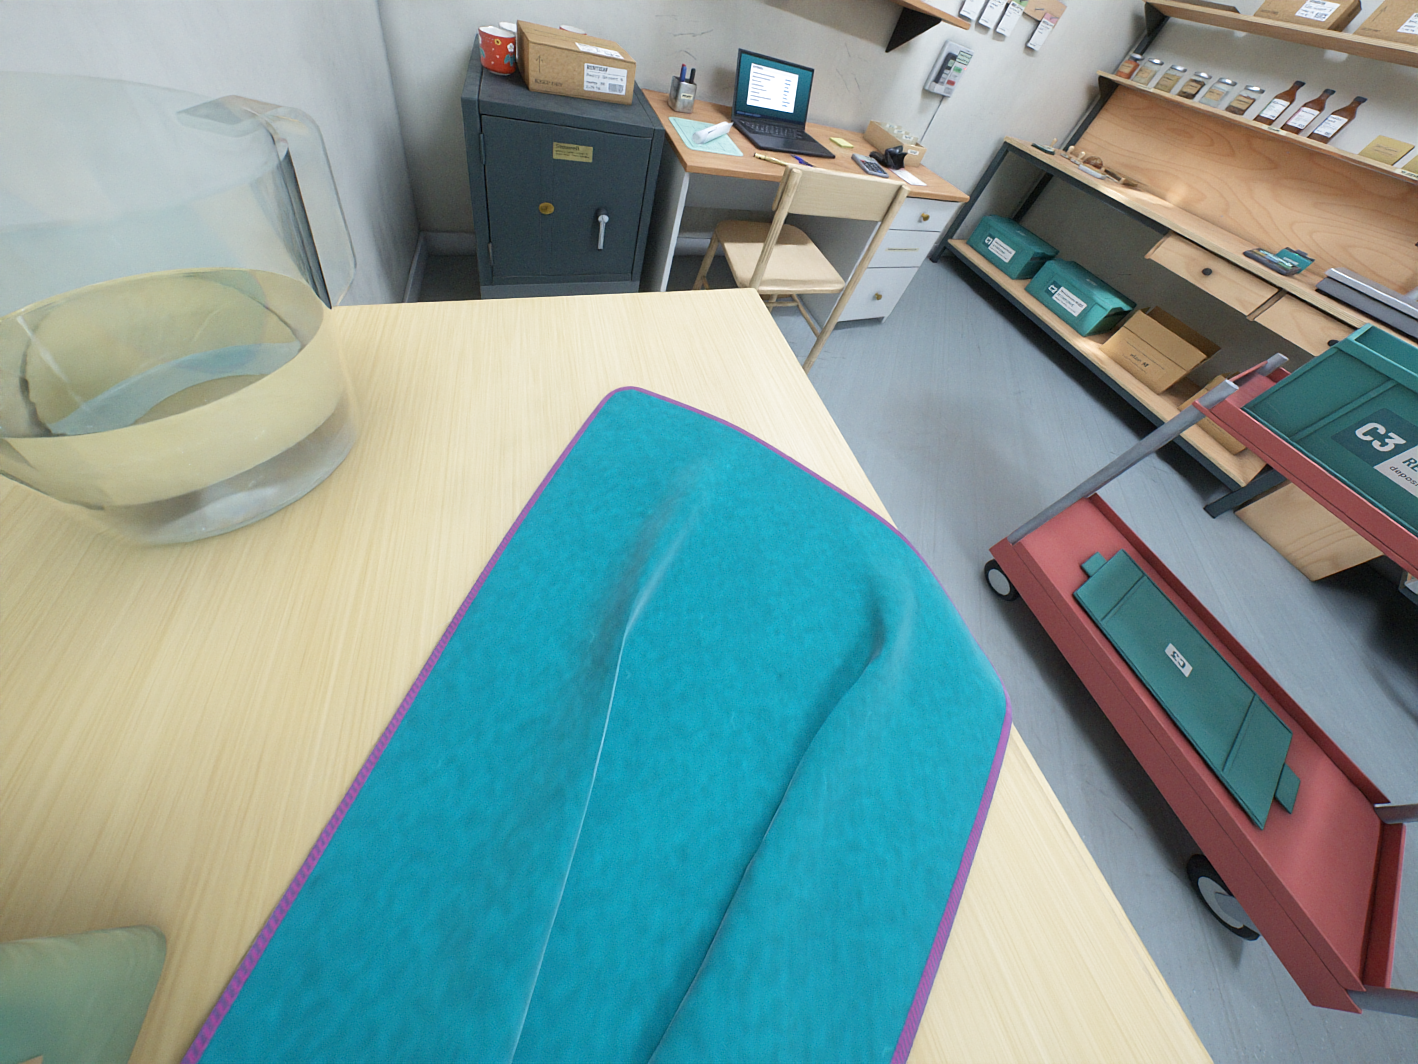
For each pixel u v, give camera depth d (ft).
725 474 0.931
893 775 0.642
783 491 0.948
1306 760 3.022
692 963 0.473
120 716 0.485
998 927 0.562
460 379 0.924
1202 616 3.654
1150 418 6.272
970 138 7.844
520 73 3.439
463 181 4.729
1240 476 5.547
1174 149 7.566
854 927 0.524
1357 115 5.978
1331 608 5.101
